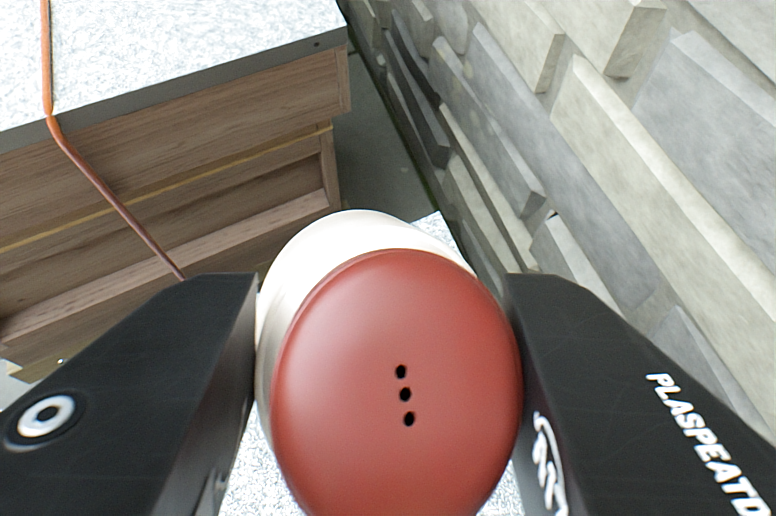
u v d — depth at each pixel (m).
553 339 0.086
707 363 0.549
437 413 0.079
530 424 0.082
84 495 0.059
